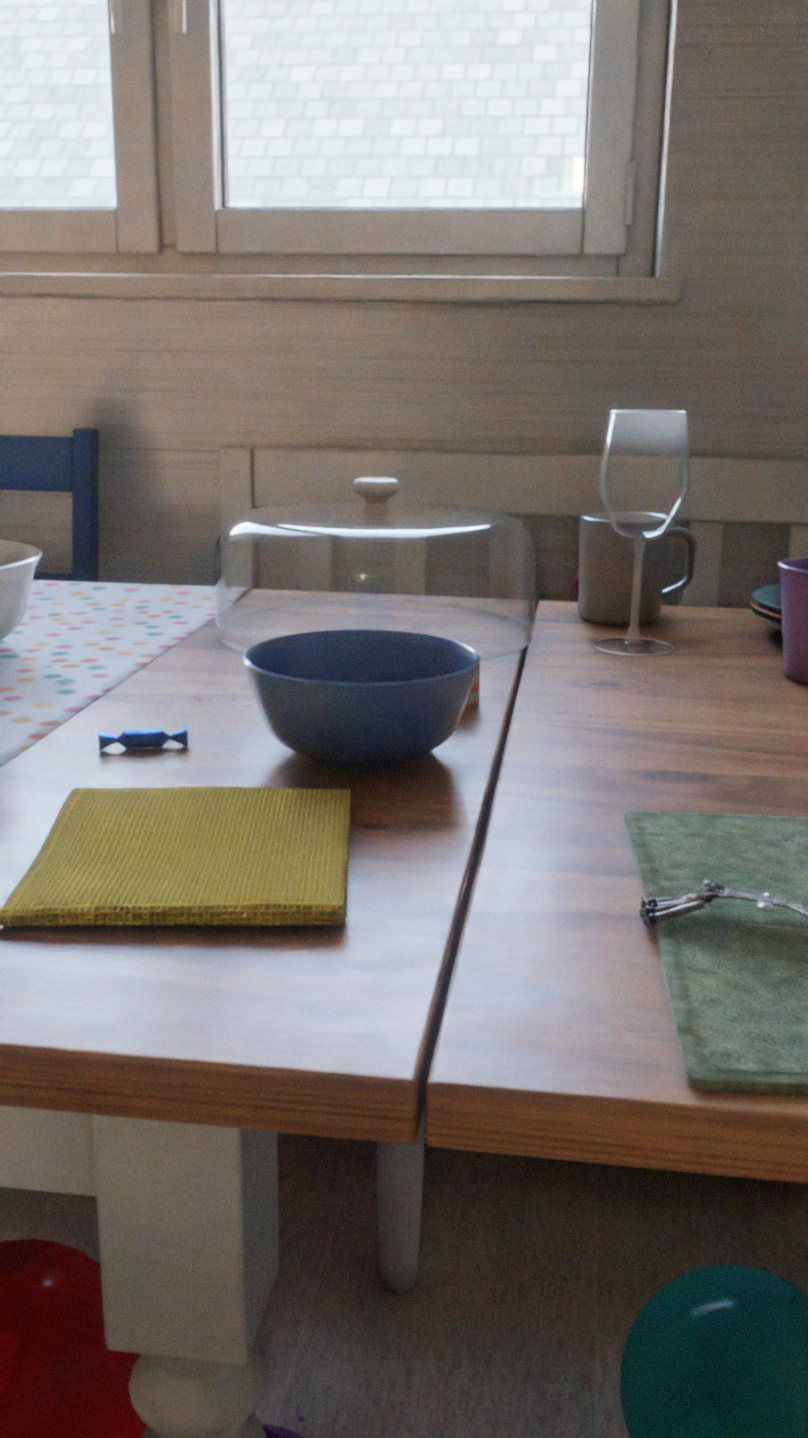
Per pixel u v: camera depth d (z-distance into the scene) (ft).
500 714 2.918
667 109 5.411
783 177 5.235
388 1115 1.469
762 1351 3.512
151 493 5.965
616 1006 1.629
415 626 3.824
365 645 2.787
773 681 3.251
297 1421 4.064
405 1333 4.433
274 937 1.804
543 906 1.917
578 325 5.502
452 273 6.062
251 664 2.473
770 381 5.456
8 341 5.864
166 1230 1.833
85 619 3.846
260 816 2.156
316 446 5.799
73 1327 3.591
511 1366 4.296
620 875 2.035
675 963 1.715
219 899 1.833
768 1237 4.940
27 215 6.191
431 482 5.602
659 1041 1.548
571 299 5.356
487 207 6.004
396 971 1.711
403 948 1.776
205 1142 1.783
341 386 5.711
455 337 5.586
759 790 2.440
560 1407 4.132
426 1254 4.820
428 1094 1.456
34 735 2.707
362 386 5.698
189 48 5.885
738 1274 3.762
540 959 1.751
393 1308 4.547
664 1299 3.765
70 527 6.065
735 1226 4.999
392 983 1.678
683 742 2.732
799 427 5.490
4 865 2.038
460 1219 5.016
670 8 5.637
